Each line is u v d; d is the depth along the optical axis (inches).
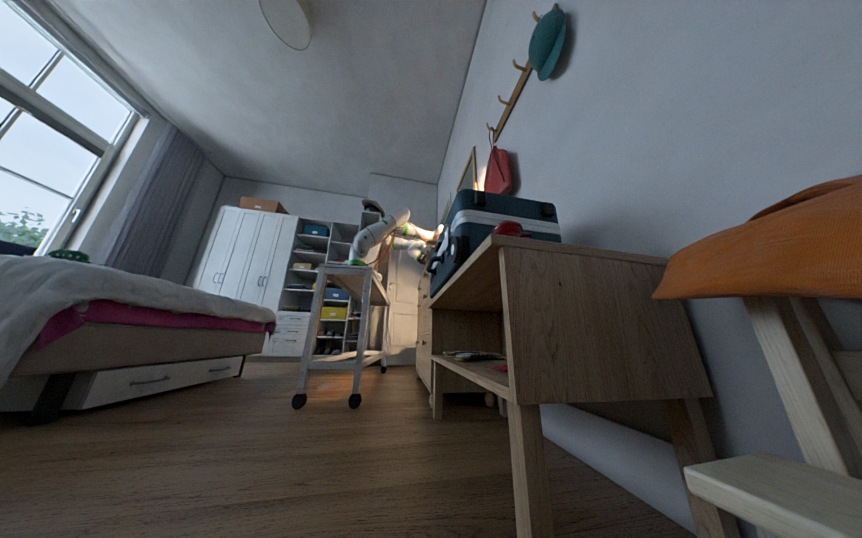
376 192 144.72
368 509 17.08
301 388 40.82
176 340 47.92
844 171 11.32
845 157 11.31
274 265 123.40
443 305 39.78
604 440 22.44
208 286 113.39
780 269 7.47
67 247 86.19
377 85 97.17
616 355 14.14
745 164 14.65
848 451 7.84
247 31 80.99
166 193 110.77
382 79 94.88
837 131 11.57
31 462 22.06
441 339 42.10
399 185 150.33
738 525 13.60
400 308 116.86
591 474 22.42
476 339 43.65
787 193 12.97
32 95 76.11
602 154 25.50
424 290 64.95
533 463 11.68
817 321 9.96
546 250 15.38
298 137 123.41
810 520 5.42
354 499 18.10
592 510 17.55
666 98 19.45
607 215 24.37
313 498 18.10
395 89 98.54
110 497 17.65
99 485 19.00
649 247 20.02
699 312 16.42
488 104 64.42
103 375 36.41
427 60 88.06
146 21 79.06
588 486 20.51
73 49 82.73
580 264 15.69
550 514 11.16
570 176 30.26
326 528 15.28
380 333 119.72
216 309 56.34
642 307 15.82
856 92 11.14
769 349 9.33
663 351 15.08
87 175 90.91
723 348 15.10
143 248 102.49
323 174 150.86
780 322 9.15
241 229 125.05
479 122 71.74
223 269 116.90
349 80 95.55
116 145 99.35
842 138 11.43
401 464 23.36
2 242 62.03
